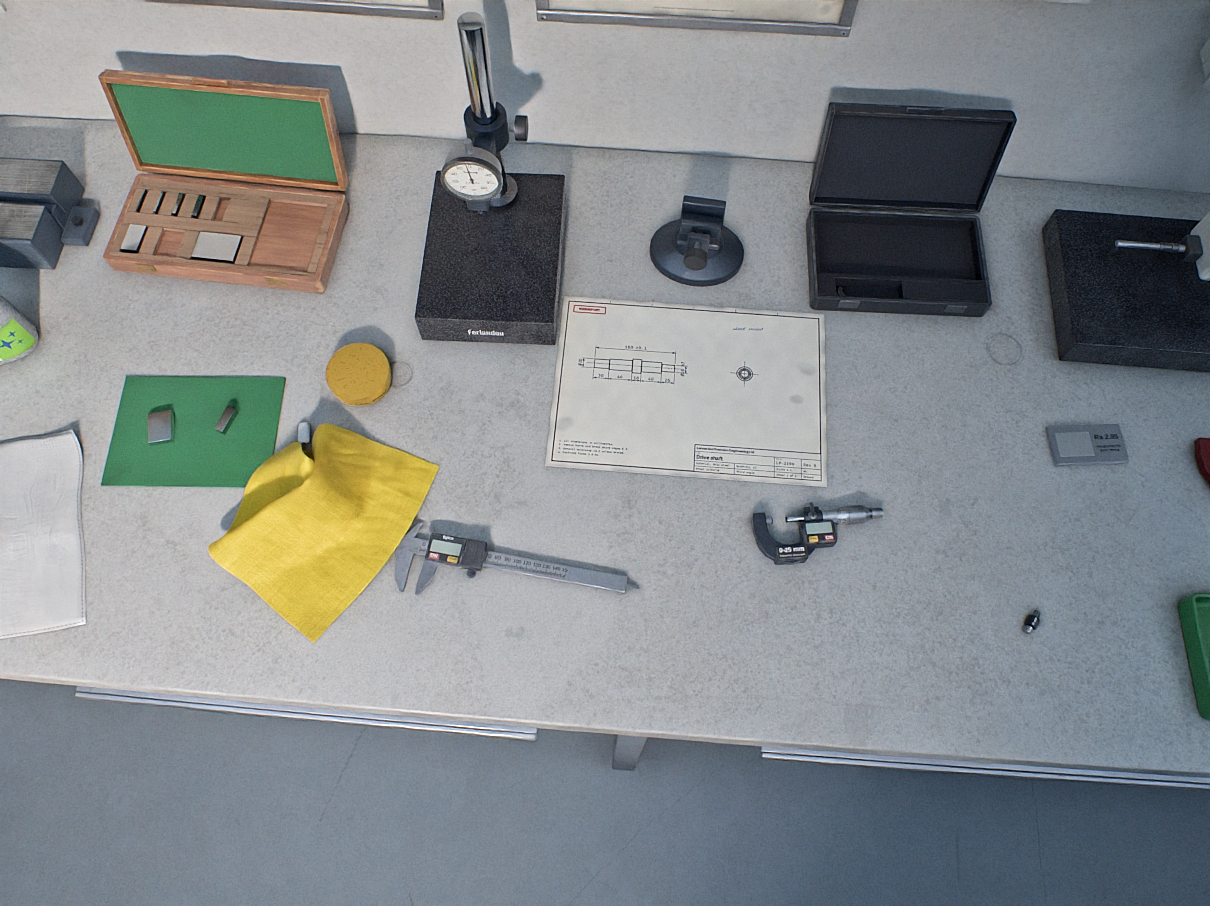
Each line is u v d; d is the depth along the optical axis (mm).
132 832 1678
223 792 1706
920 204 1090
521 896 1640
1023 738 882
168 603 933
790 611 931
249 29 1030
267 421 1009
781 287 1080
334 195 1099
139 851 1665
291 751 1736
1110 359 1025
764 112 1087
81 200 1129
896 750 879
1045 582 943
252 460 991
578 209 1123
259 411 1013
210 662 910
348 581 940
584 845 1674
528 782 1716
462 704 895
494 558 944
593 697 898
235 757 1731
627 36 1000
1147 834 1679
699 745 1742
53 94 1147
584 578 936
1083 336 1005
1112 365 1041
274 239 1083
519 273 1025
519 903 1636
